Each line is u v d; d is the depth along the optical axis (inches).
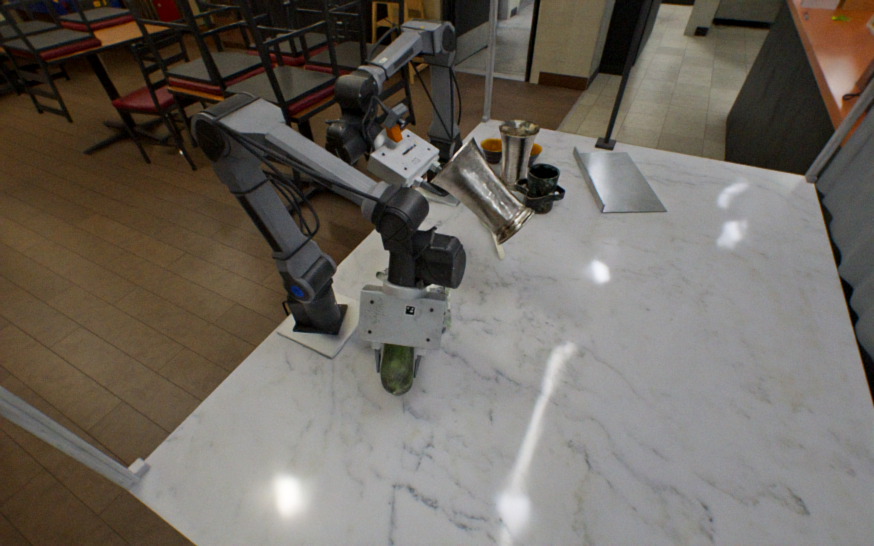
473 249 38.69
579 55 146.05
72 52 102.49
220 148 21.14
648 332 31.09
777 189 44.50
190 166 119.08
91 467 21.36
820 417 25.89
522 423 26.17
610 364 29.15
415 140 30.71
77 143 132.38
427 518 22.41
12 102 160.88
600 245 38.59
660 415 26.29
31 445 59.61
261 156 20.36
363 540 21.74
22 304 80.43
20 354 71.60
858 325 30.54
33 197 109.17
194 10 220.25
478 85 159.77
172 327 75.07
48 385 66.88
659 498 22.79
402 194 20.97
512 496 23.08
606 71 164.24
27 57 101.46
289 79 76.03
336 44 97.29
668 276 35.36
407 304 23.52
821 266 35.71
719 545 21.12
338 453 25.12
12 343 73.43
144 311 78.15
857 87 57.41
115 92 126.03
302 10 77.56
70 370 68.88
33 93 107.85
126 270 86.84
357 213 99.56
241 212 101.29
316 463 24.72
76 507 53.38
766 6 198.37
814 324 31.19
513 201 27.74
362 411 27.08
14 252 92.37
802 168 59.13
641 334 30.97
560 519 22.19
